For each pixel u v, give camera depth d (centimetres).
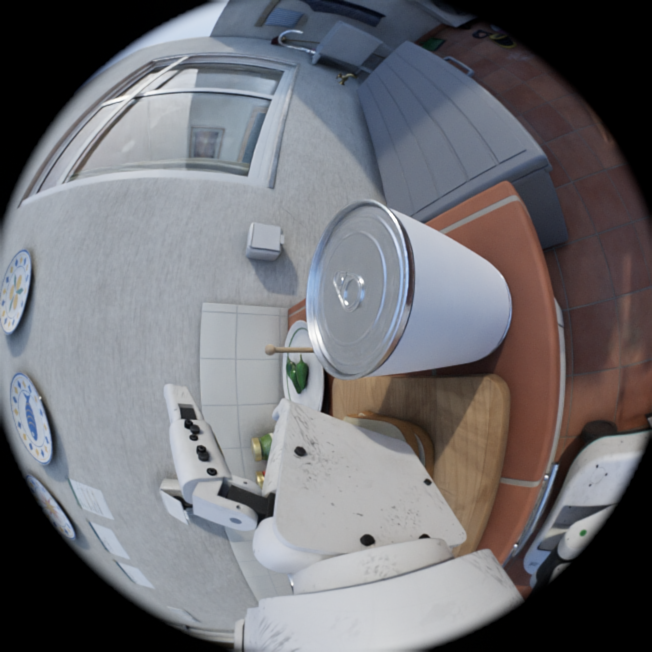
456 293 8.0
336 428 10.7
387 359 7.9
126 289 37.0
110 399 31.4
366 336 8.9
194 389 42.1
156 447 34.9
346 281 10.3
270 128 67.1
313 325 13.4
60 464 15.6
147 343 38.4
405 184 59.0
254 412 46.2
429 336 7.9
